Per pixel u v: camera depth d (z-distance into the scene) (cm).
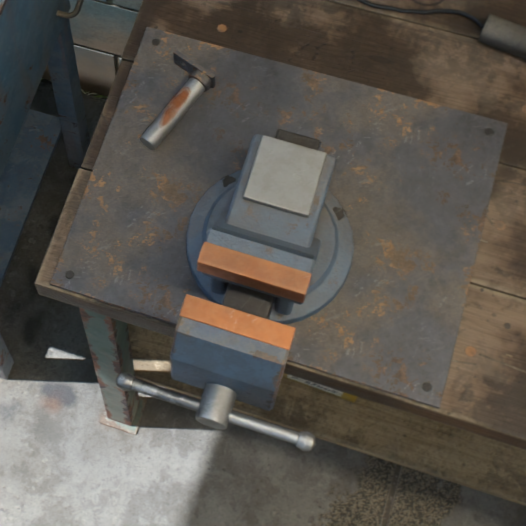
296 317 152.3
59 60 221.2
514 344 150.5
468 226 156.9
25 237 259.0
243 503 232.2
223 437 237.8
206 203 159.2
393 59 168.4
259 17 173.1
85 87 271.3
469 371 149.6
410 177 160.4
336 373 150.5
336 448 234.9
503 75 165.9
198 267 141.1
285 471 234.0
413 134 163.0
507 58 166.9
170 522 232.0
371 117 164.5
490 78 165.9
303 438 139.9
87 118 269.5
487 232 156.9
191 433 238.7
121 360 199.0
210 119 166.6
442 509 228.4
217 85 168.7
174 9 174.9
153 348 226.1
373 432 216.0
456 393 148.7
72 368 246.3
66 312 251.3
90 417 241.8
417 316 152.6
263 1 174.1
